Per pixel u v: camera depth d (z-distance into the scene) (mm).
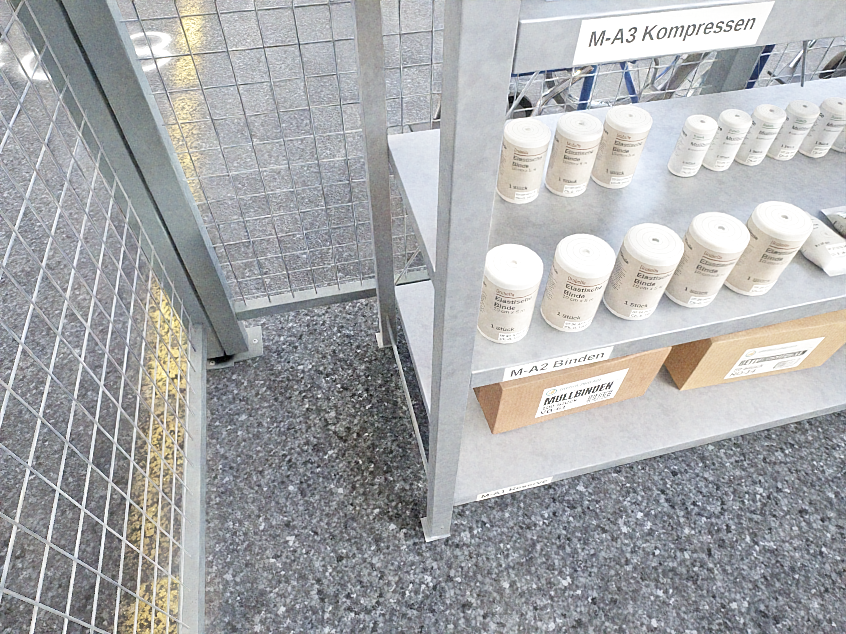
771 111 789
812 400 985
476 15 298
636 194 786
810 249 695
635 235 580
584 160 732
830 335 936
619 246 715
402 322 1104
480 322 606
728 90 1008
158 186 873
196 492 896
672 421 955
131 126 791
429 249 708
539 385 841
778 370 1005
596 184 801
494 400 873
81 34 689
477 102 338
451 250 432
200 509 880
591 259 556
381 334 1232
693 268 606
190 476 913
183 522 838
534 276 540
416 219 747
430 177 808
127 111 774
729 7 333
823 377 1018
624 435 937
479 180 385
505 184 754
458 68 319
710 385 998
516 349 606
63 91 692
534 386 839
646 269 569
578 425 948
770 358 956
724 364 943
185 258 994
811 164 838
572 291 569
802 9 347
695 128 757
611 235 729
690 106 946
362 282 1204
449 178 384
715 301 655
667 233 583
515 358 598
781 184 805
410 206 767
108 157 817
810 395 992
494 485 877
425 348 1052
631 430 943
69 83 705
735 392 995
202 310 1105
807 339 931
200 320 1123
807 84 1000
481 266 455
